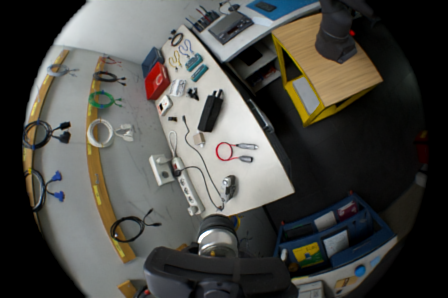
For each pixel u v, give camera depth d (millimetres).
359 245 336
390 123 598
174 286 77
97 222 248
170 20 592
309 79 408
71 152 253
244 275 113
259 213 1190
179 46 663
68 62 235
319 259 679
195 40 602
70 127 266
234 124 521
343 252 389
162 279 78
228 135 537
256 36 528
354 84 309
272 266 127
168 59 722
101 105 388
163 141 715
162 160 578
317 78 389
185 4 509
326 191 1040
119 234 281
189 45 625
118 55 605
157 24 571
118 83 572
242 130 507
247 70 930
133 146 532
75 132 286
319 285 313
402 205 428
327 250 655
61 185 179
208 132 584
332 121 986
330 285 305
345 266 292
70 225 152
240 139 513
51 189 134
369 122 763
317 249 703
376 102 680
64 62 207
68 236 124
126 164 462
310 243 744
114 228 260
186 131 649
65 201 173
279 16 440
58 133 208
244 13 534
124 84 557
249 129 493
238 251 191
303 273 715
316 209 1088
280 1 407
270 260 141
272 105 1272
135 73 736
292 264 785
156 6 424
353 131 875
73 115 286
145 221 407
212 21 636
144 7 384
